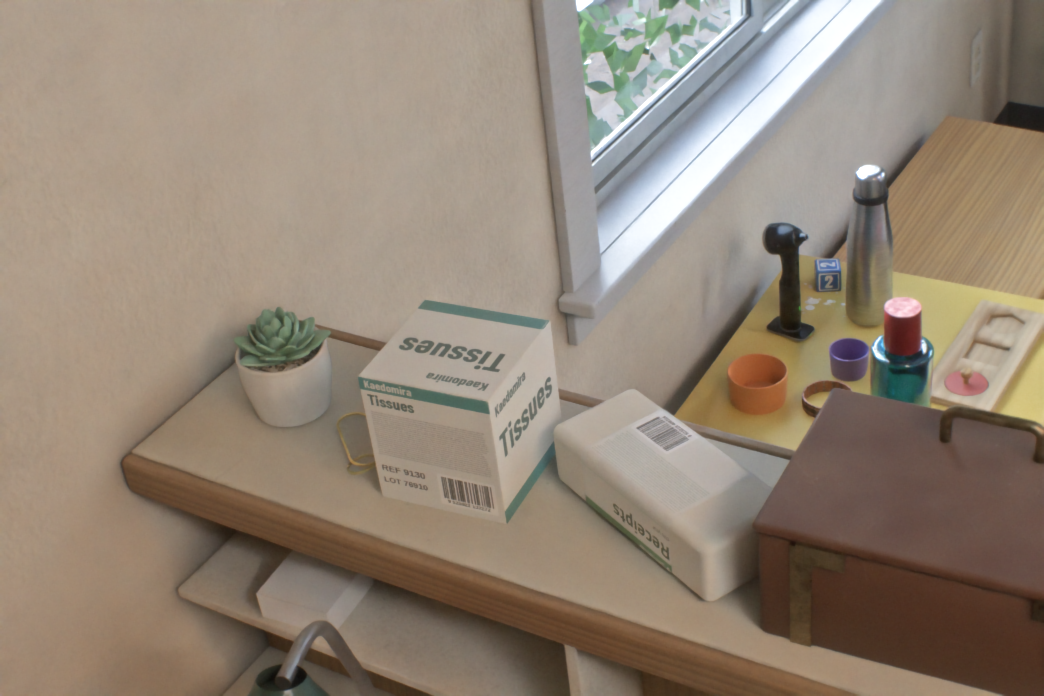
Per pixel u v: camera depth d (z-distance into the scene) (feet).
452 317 4.317
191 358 4.827
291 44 4.895
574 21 6.260
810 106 8.861
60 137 4.158
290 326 4.580
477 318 4.301
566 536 4.167
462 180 5.925
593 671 4.202
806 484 3.708
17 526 4.338
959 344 7.800
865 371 7.722
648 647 3.839
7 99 3.969
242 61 4.717
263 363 4.553
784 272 7.875
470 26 5.734
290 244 5.123
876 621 3.608
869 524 3.572
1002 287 8.955
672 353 7.961
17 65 3.971
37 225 4.160
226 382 4.901
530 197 6.389
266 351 4.556
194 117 4.594
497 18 5.877
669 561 3.963
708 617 3.871
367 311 5.585
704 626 3.847
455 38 5.669
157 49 4.396
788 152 8.723
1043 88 12.503
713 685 3.794
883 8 9.029
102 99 4.259
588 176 6.653
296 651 3.741
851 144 9.603
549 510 4.259
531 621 4.021
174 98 4.502
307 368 4.558
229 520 4.490
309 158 5.106
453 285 6.037
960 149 10.305
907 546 3.500
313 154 5.119
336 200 5.282
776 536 3.608
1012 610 3.399
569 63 6.301
